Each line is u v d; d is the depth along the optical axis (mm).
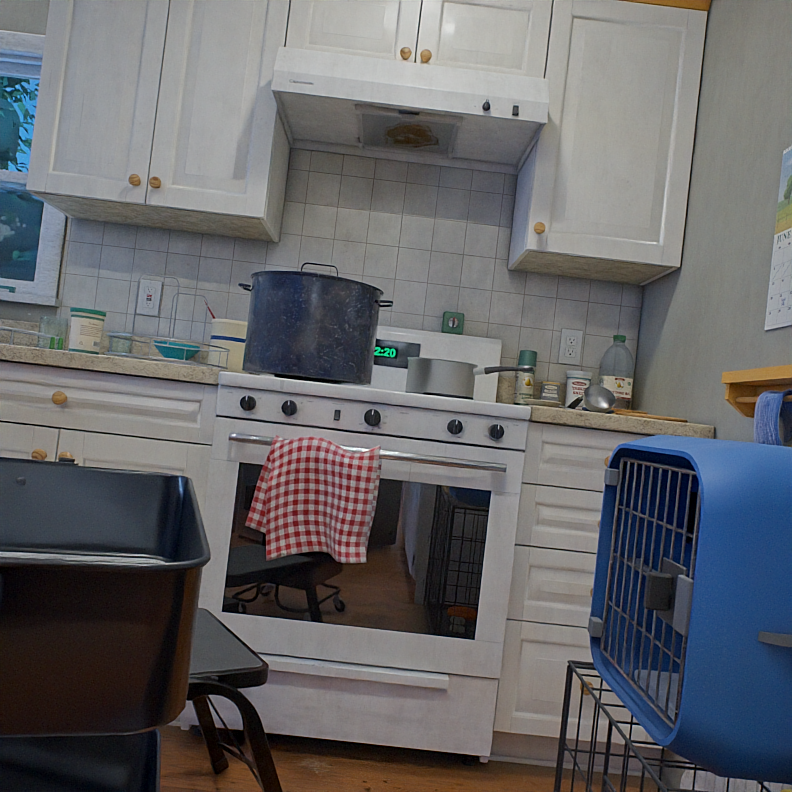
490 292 2407
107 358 1759
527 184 2205
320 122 2238
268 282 1781
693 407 1927
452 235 2409
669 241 2114
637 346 2417
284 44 2113
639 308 2414
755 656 628
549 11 2121
